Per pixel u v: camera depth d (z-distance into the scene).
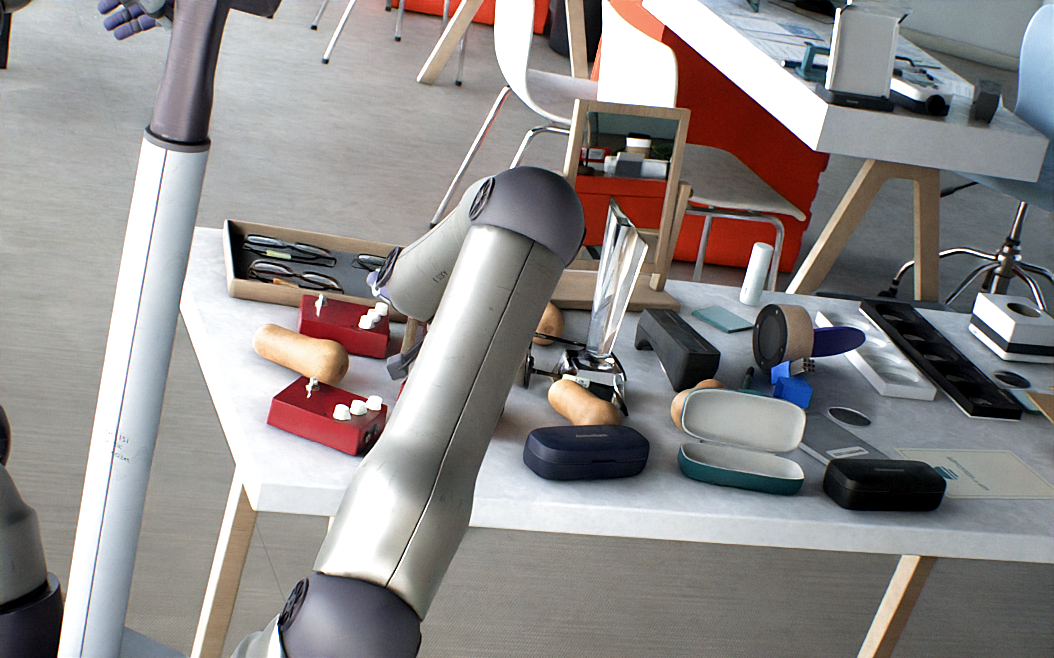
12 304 4.752
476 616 3.971
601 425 2.824
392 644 1.793
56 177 5.530
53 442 4.206
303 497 2.594
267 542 4.044
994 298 3.604
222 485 4.209
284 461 2.630
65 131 5.865
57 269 4.988
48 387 4.420
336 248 3.295
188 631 3.693
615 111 3.271
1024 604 4.528
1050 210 5.509
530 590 4.108
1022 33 9.302
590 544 4.338
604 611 4.098
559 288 3.331
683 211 3.373
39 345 4.593
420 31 7.649
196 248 3.194
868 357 3.390
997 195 7.428
